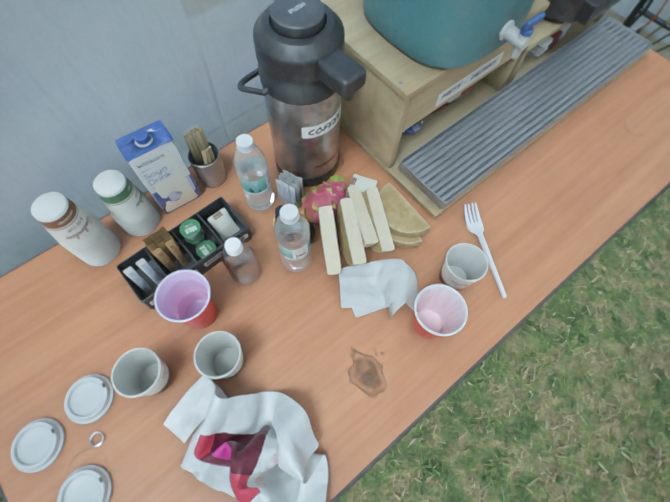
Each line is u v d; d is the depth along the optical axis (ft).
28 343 2.563
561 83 3.462
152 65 2.655
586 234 2.937
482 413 4.653
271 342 2.584
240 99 3.370
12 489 2.240
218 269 2.785
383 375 2.509
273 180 3.092
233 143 3.231
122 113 2.772
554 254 2.868
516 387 4.820
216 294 2.711
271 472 2.221
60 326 2.610
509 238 2.915
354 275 2.731
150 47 2.559
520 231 2.940
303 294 2.720
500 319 2.668
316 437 2.362
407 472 4.438
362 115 2.946
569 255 2.866
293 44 2.019
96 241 2.579
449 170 2.987
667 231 5.715
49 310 2.652
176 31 2.594
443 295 2.481
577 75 3.398
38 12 2.065
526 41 2.322
